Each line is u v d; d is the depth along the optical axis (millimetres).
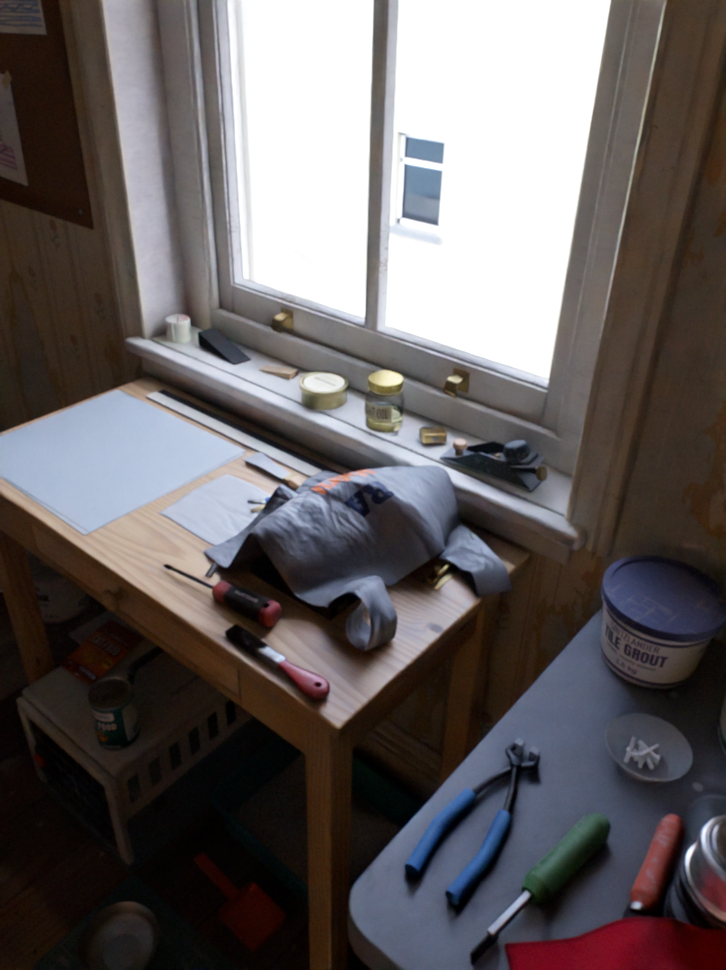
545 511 1191
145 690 1603
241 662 1018
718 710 966
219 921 1518
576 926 744
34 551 1403
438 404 1394
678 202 885
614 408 1045
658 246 920
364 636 1052
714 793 868
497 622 1368
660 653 951
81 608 2206
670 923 730
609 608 971
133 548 1204
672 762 901
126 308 1676
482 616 1245
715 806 855
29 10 1501
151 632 1225
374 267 1397
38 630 1628
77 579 1332
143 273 1625
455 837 817
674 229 900
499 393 1330
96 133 1502
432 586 1142
